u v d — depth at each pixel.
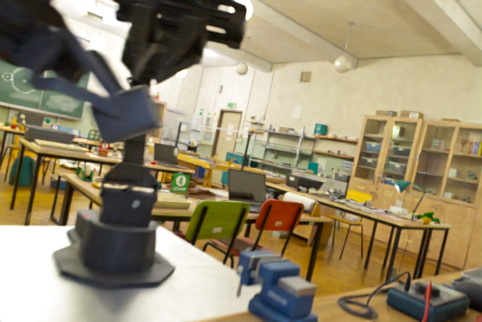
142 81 0.754
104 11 7.731
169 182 2.587
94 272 0.603
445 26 4.538
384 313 0.626
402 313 0.644
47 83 0.284
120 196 0.650
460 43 4.955
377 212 3.800
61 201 4.416
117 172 0.664
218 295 0.637
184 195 2.199
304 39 6.235
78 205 4.397
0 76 8.038
